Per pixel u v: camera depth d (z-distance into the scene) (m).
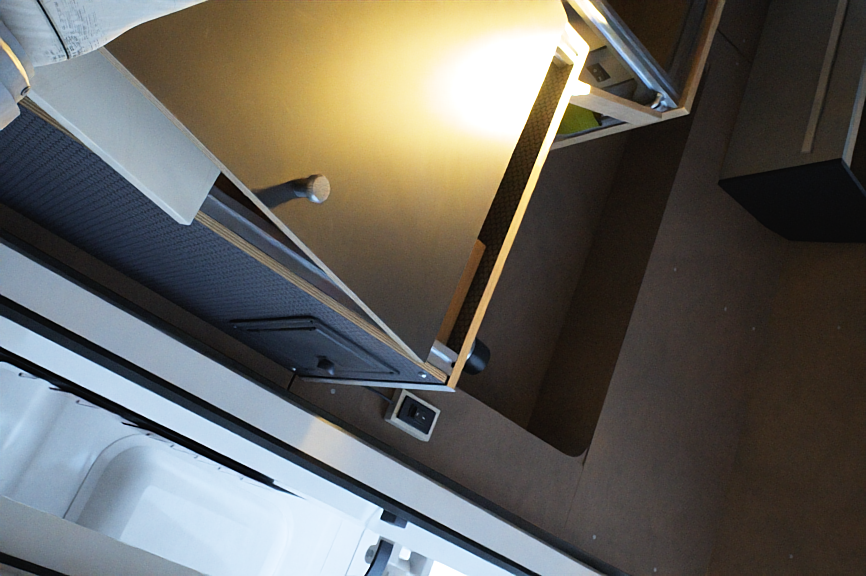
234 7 0.634
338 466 1.196
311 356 1.085
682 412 1.787
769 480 1.769
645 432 1.718
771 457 1.793
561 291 1.889
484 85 0.970
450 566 1.503
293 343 1.058
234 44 0.639
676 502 1.741
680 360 1.805
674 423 1.769
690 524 1.753
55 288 0.960
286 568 2.317
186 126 0.610
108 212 0.871
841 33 1.917
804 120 1.857
